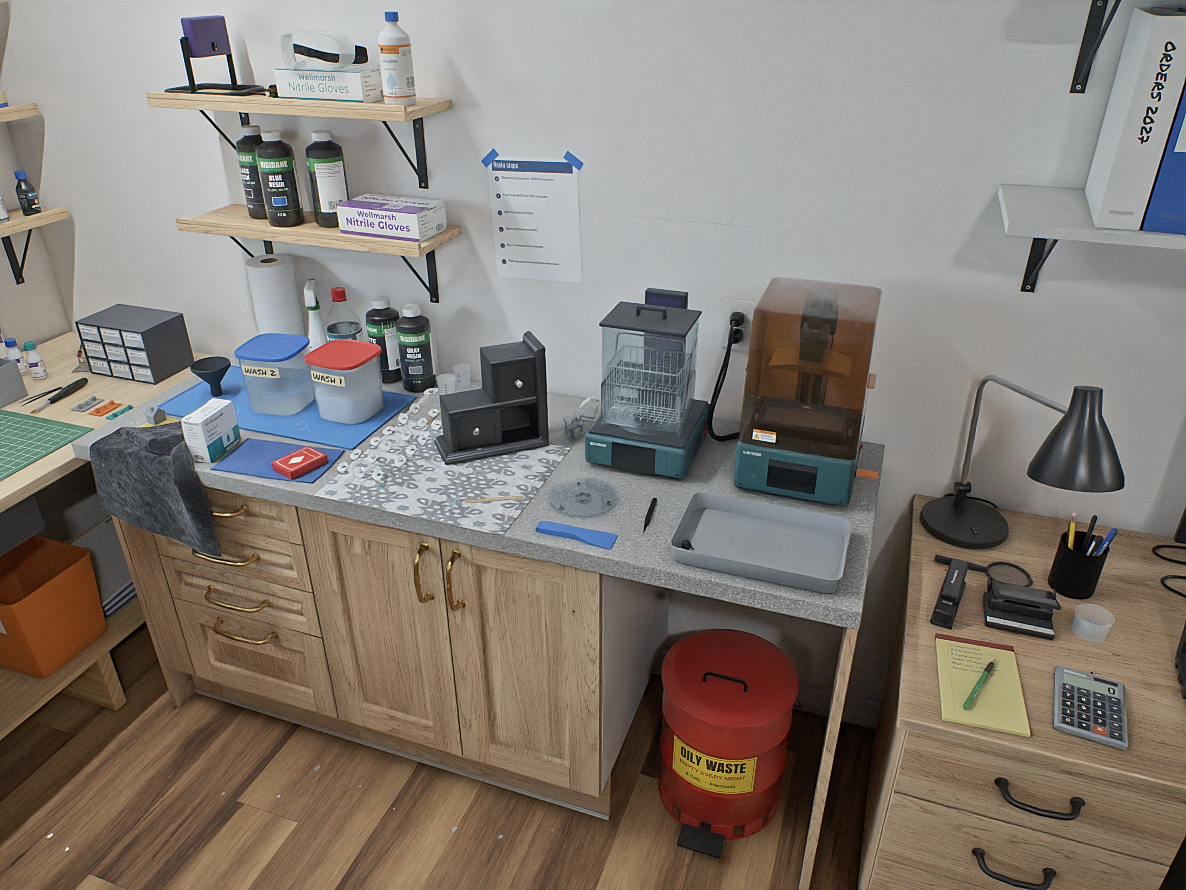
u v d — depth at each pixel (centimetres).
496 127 190.4
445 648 188.4
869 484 177.1
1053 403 146.6
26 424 211.6
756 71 167.2
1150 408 170.8
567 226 195.3
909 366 183.4
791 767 219.8
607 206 190.0
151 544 207.6
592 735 185.1
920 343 180.4
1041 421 179.3
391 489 175.8
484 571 174.5
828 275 180.4
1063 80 151.0
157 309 238.9
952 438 187.4
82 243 249.1
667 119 177.0
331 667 205.6
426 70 189.8
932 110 160.0
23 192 233.7
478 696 192.0
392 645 194.3
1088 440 135.0
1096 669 146.2
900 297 177.5
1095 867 141.4
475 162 195.9
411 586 184.1
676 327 168.4
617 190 187.5
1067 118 153.4
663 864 196.4
